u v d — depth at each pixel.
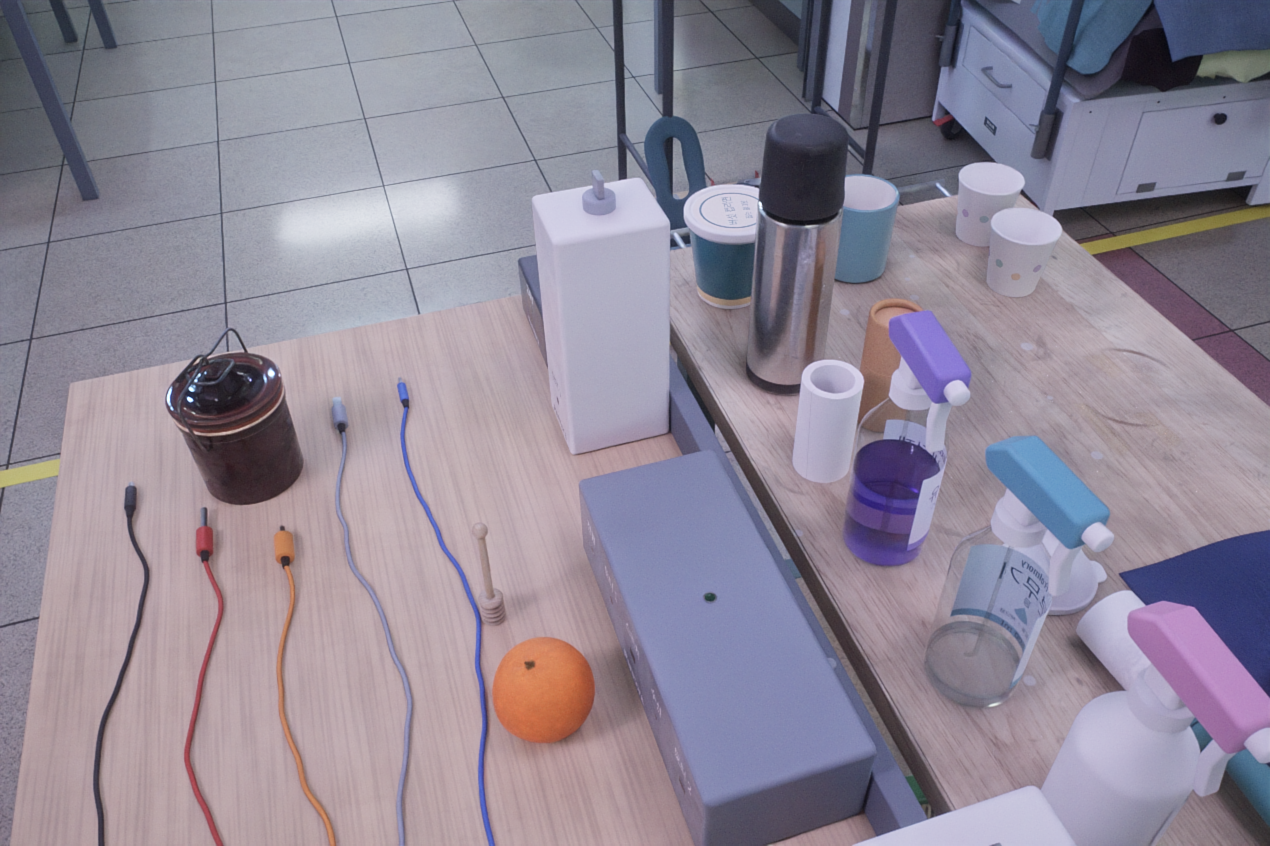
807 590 1.574
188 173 3.006
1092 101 2.408
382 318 2.472
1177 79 2.316
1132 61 2.276
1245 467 0.940
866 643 0.806
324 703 0.798
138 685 0.813
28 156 3.099
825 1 2.608
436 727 0.781
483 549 0.796
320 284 2.581
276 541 0.901
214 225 2.793
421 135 3.155
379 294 2.545
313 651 0.833
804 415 0.898
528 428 1.024
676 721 0.686
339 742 0.773
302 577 0.890
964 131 3.116
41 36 3.772
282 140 3.147
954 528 0.892
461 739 0.773
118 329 2.457
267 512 0.946
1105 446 0.963
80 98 3.386
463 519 0.936
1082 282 1.156
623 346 0.922
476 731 0.778
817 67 2.725
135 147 3.129
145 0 4.017
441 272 2.611
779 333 0.972
